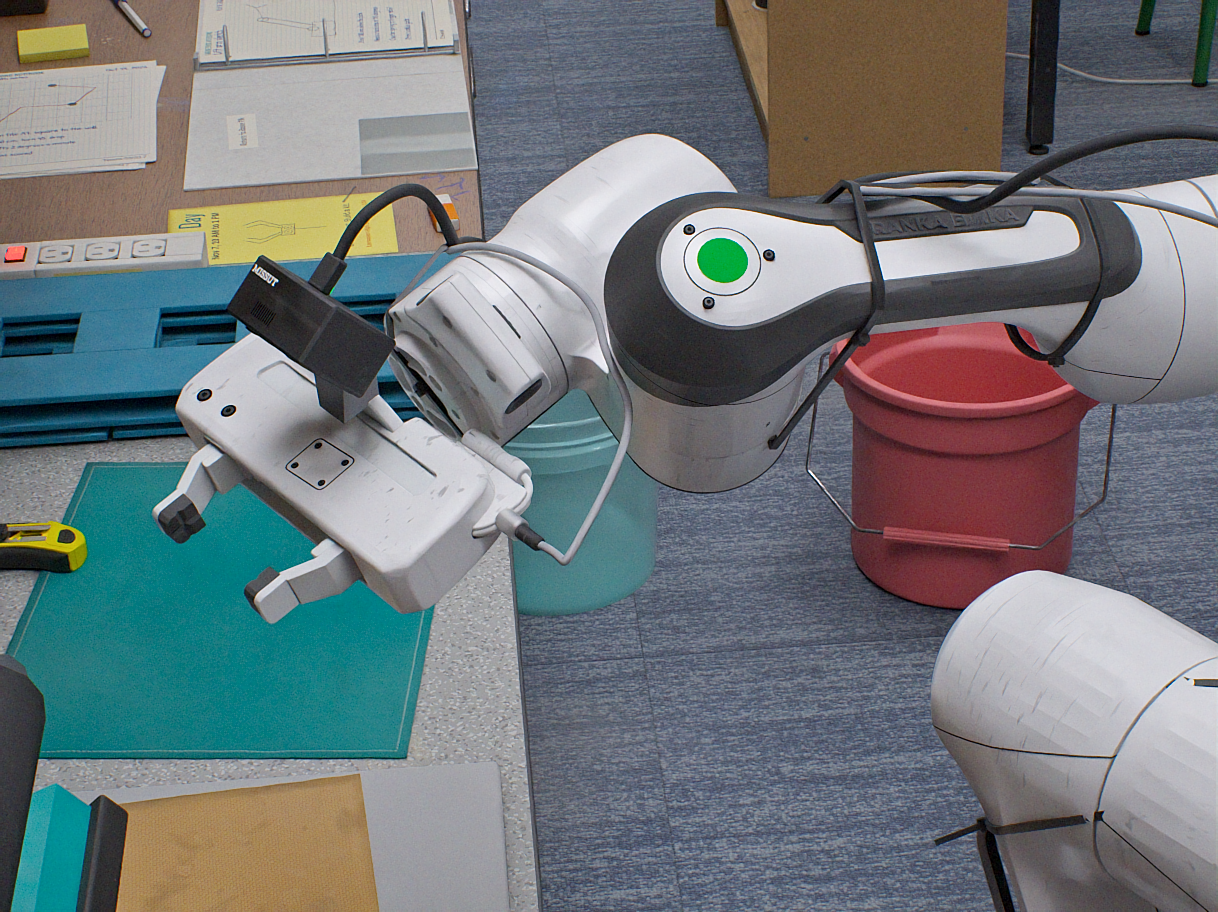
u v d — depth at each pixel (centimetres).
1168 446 361.7
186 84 289.0
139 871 160.3
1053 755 112.2
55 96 286.4
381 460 127.8
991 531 321.9
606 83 480.5
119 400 209.9
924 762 302.1
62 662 182.2
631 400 128.0
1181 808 107.4
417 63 291.3
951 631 118.5
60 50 296.3
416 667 180.3
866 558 333.0
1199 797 106.9
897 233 124.5
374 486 126.3
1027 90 471.2
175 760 172.2
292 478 128.3
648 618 329.5
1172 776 108.0
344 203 260.7
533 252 131.5
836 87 426.6
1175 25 495.8
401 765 171.0
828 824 293.0
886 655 320.8
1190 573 334.2
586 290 131.4
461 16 304.1
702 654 322.3
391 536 123.6
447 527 123.3
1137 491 351.8
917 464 319.3
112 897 92.4
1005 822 116.0
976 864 286.2
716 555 341.6
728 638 325.1
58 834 93.4
